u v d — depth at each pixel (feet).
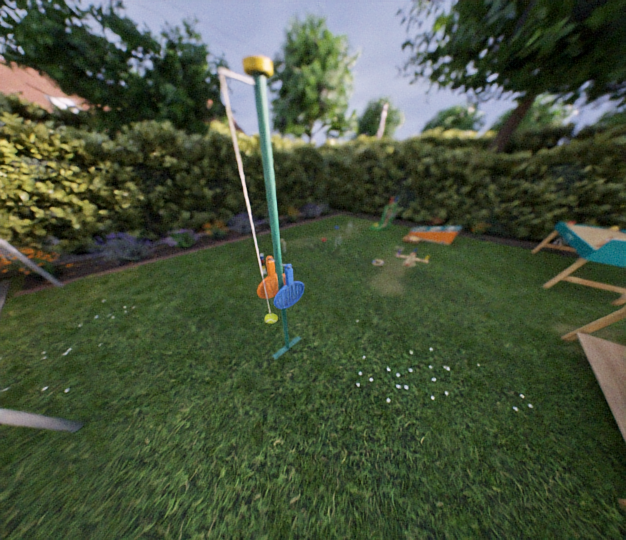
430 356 4.288
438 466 2.681
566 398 3.518
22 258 5.441
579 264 6.158
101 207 8.003
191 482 2.495
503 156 10.484
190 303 5.715
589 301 6.325
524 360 4.258
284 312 3.299
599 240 6.934
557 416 3.262
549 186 9.925
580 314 5.720
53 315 5.099
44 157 6.395
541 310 5.842
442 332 4.875
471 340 4.689
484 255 9.515
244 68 1.217
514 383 3.784
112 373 3.758
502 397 3.542
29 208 6.727
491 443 2.934
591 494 2.490
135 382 3.615
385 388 3.634
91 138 7.008
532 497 2.454
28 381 3.516
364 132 92.035
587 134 18.723
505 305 6.018
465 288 6.801
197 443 2.846
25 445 2.777
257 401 3.363
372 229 13.114
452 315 5.535
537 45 8.196
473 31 9.948
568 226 8.721
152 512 2.273
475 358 4.272
